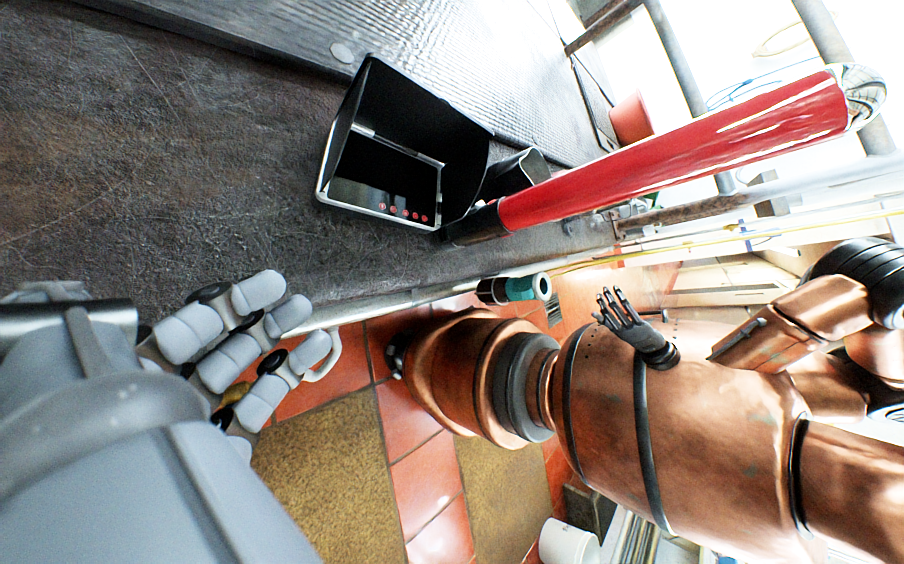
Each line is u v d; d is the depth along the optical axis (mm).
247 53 192
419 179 267
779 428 253
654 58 1540
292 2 216
